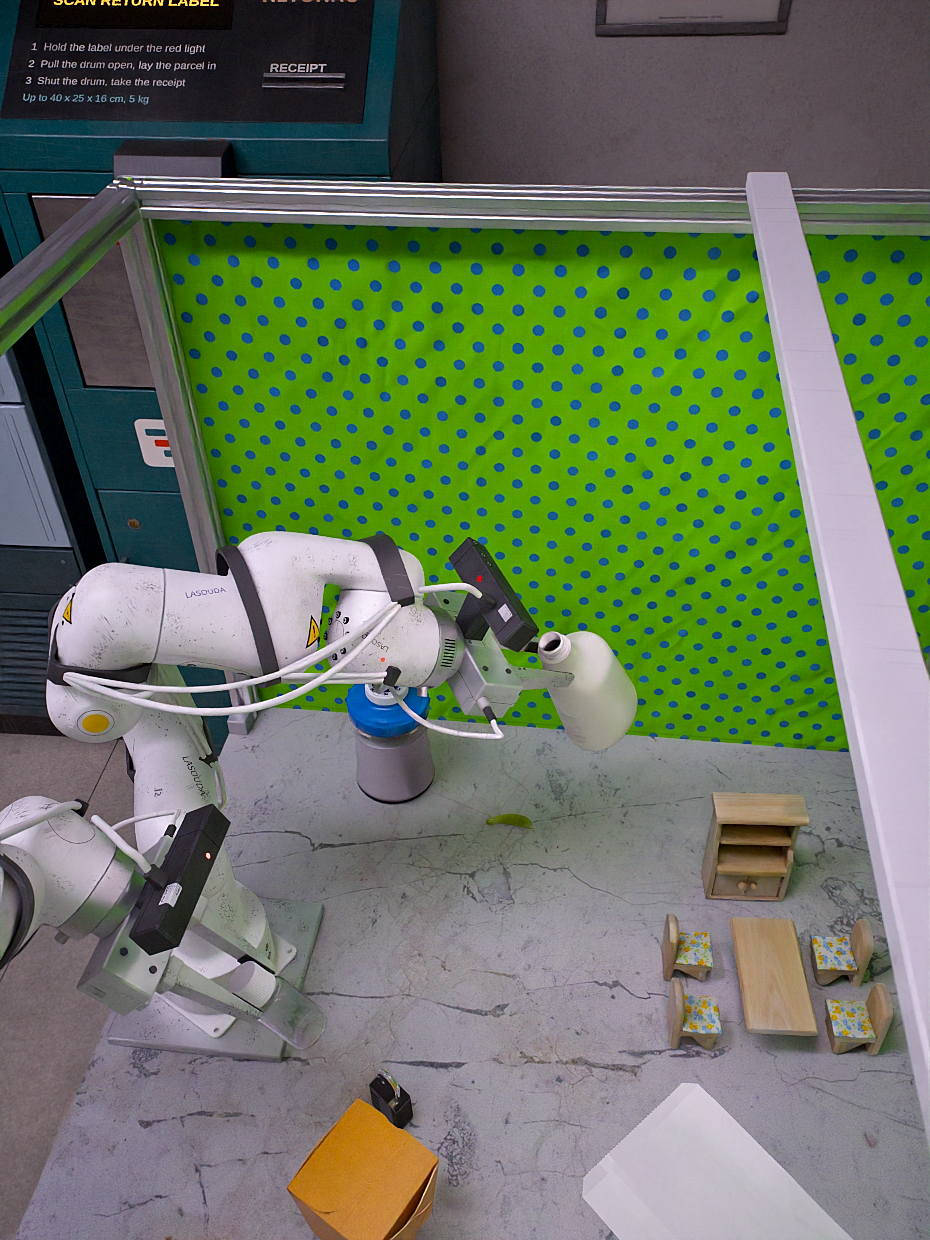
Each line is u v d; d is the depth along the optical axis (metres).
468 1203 1.018
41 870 0.763
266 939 1.158
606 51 1.932
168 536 2.029
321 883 1.299
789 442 1.153
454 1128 1.071
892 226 0.968
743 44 1.904
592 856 1.319
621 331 1.096
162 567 2.080
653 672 1.394
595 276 1.063
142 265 1.089
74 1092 1.887
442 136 2.052
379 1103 1.065
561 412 1.165
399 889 1.289
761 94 1.952
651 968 1.200
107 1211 1.022
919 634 1.297
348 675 0.905
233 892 1.104
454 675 0.987
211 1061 1.131
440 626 0.955
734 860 1.231
